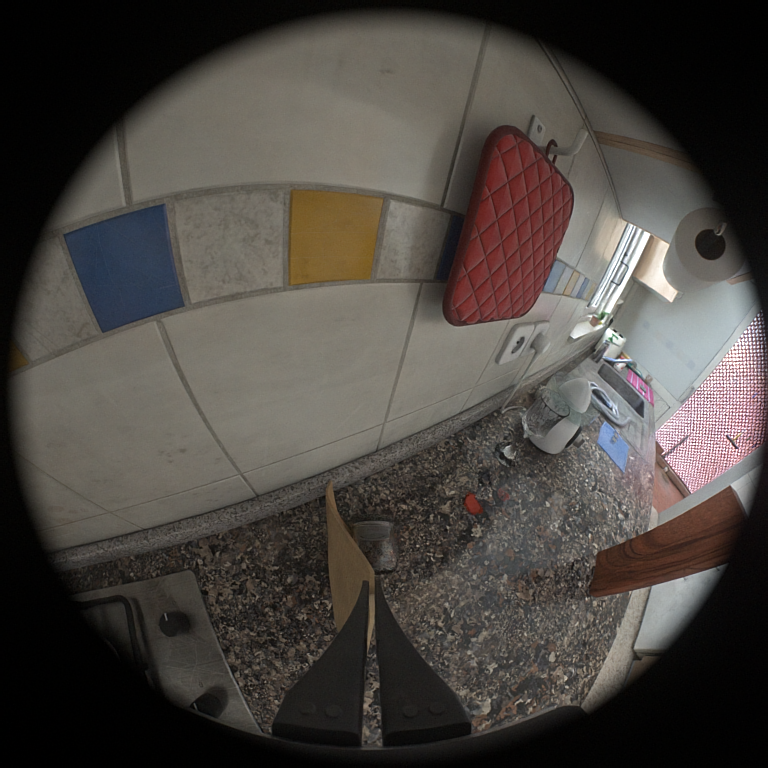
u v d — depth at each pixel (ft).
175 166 0.165
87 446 0.298
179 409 0.454
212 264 0.318
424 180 0.403
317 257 0.430
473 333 0.965
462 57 0.174
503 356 1.240
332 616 0.715
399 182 0.386
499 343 1.182
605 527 1.142
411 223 0.476
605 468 1.581
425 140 0.326
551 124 0.348
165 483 0.554
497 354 1.263
